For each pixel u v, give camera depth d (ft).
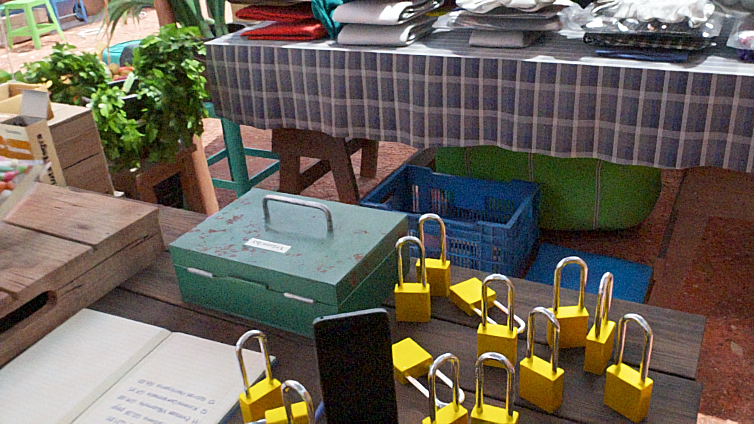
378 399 2.061
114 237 3.039
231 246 2.761
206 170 7.949
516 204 7.454
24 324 2.722
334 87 6.443
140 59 6.558
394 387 2.053
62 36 20.972
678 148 5.125
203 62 8.055
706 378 5.512
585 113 5.425
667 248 5.999
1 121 3.891
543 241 7.712
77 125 5.719
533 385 2.193
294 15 6.752
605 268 6.946
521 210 6.717
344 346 1.958
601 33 5.575
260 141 11.386
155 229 3.254
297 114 6.847
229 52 6.938
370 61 6.196
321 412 2.241
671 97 5.041
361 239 2.729
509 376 1.904
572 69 5.340
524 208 6.767
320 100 6.616
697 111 4.983
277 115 6.946
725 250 7.223
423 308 2.647
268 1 6.796
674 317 2.572
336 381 2.008
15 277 2.740
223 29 8.478
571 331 2.430
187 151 7.056
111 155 6.289
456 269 3.004
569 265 7.089
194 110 6.991
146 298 2.984
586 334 2.441
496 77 5.672
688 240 5.797
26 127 3.756
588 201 7.245
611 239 7.624
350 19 6.289
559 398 2.187
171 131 6.524
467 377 2.369
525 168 7.532
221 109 7.359
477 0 5.712
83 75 6.634
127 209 3.247
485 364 2.416
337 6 6.706
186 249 2.773
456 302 2.747
